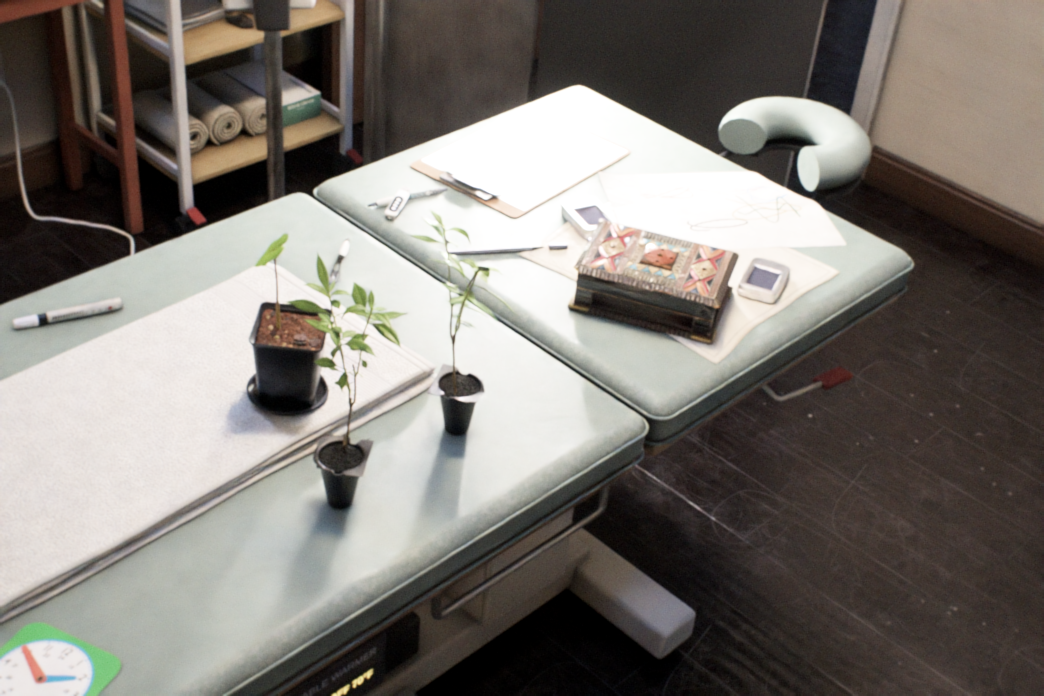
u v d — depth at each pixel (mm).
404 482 1695
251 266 2033
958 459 2968
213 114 3389
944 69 3604
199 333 1863
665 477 2842
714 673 2444
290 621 1507
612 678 2415
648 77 3027
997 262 3617
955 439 3021
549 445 1773
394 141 3265
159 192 3542
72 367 1781
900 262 2207
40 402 1725
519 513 1697
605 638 2486
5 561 1512
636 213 2241
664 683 2416
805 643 2517
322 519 1633
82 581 1526
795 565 2673
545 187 2276
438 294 2017
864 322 3347
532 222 2195
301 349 1679
